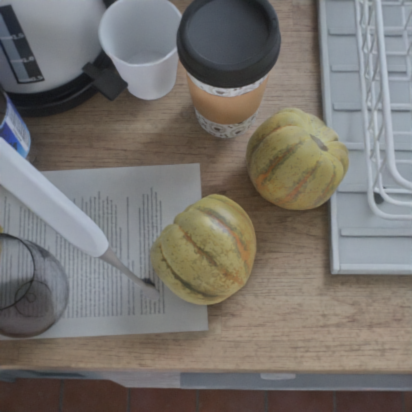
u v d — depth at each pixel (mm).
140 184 673
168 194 669
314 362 614
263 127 609
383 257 640
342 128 684
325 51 698
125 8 648
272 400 1476
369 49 625
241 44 553
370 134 681
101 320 630
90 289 640
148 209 664
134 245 653
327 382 790
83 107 703
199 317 629
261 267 643
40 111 687
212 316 629
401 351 615
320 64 710
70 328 628
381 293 633
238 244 569
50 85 667
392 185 660
